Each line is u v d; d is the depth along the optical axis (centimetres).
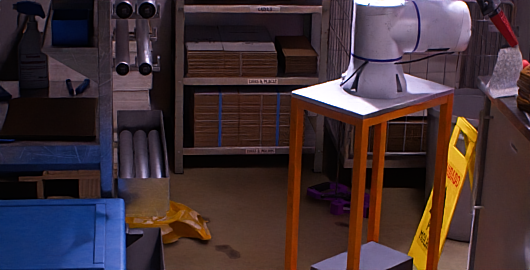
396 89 366.0
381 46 360.6
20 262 290.4
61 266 288.1
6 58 557.4
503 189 359.2
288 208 382.9
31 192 368.5
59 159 329.6
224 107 529.3
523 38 512.1
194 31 547.2
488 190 374.2
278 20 567.3
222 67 520.3
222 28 554.0
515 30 494.1
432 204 394.7
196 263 450.2
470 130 413.8
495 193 367.1
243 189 521.6
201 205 503.0
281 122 535.0
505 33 347.2
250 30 552.2
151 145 377.8
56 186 516.8
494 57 527.2
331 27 550.5
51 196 506.1
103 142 328.9
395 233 483.5
